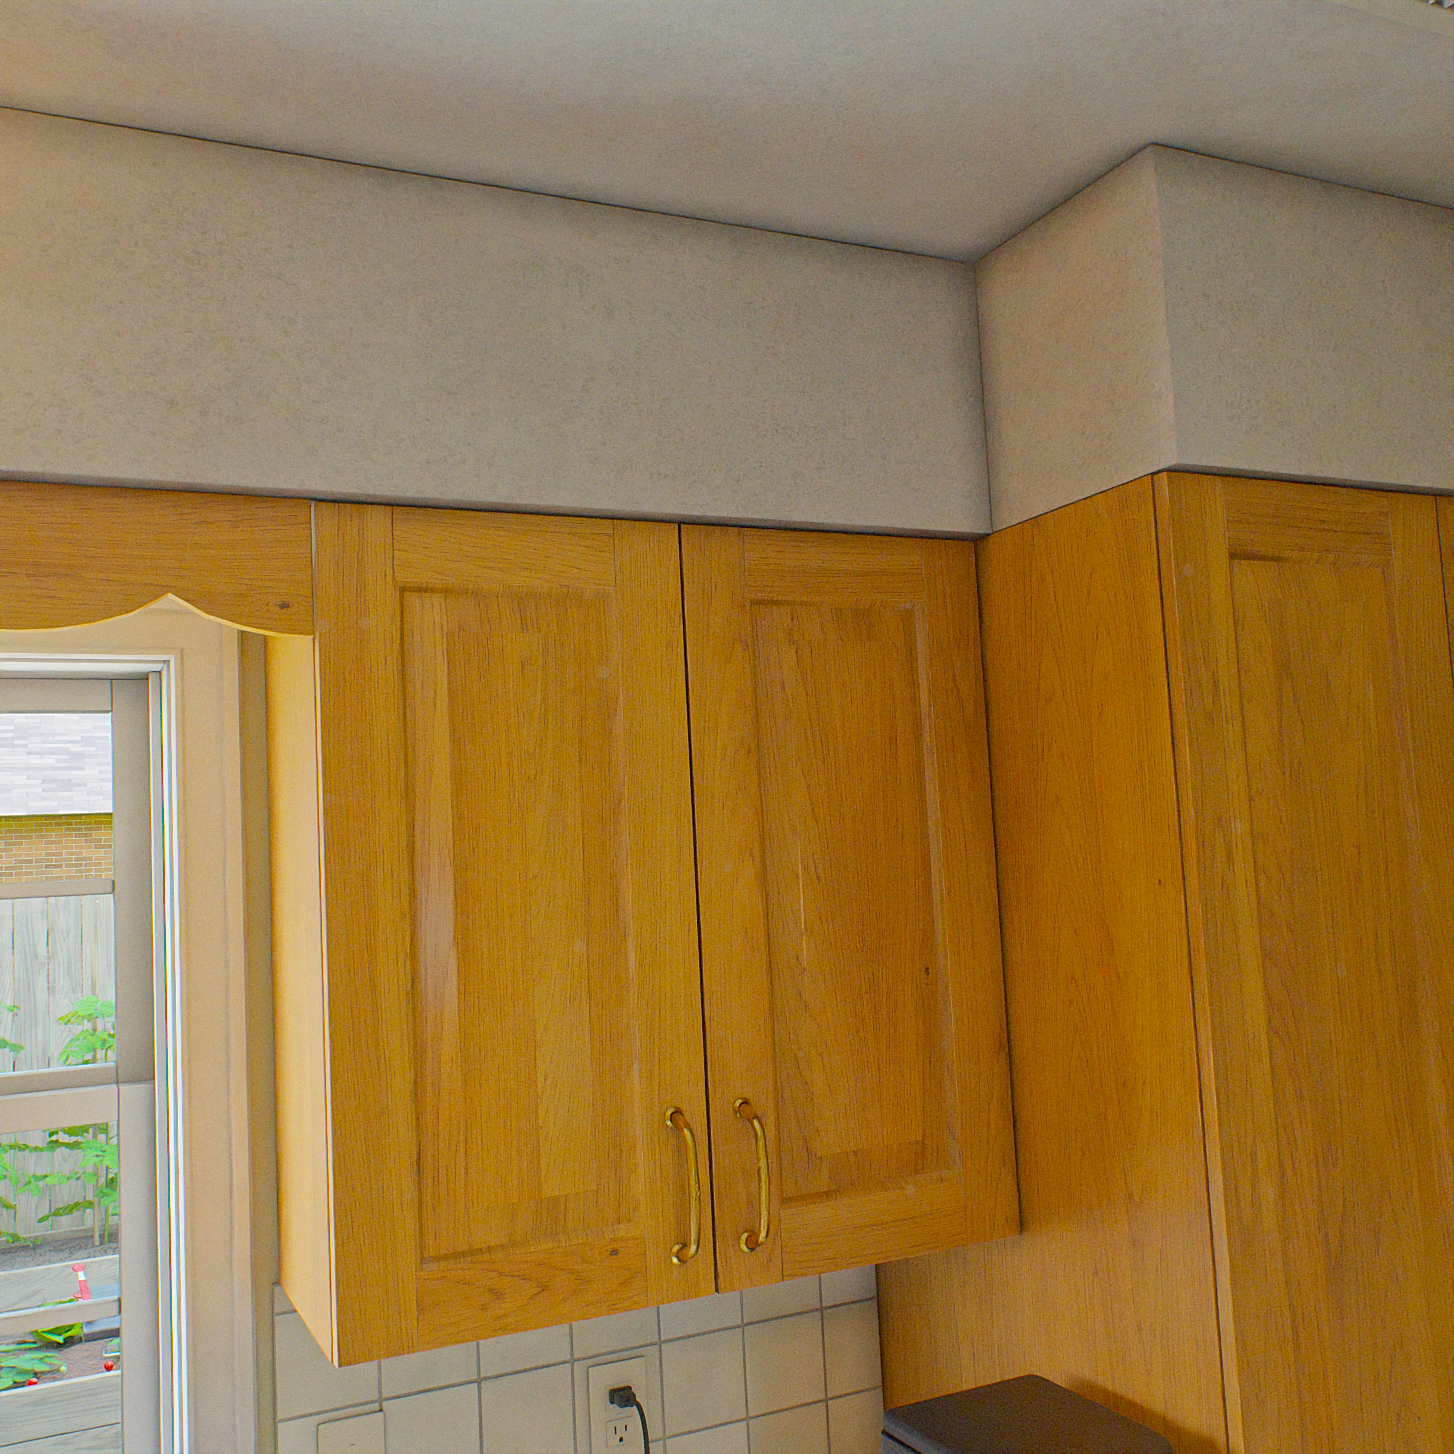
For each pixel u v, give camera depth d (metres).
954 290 1.611
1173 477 1.358
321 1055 1.288
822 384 1.523
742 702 1.474
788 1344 1.763
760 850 1.467
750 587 1.492
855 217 1.496
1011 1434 1.333
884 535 1.582
